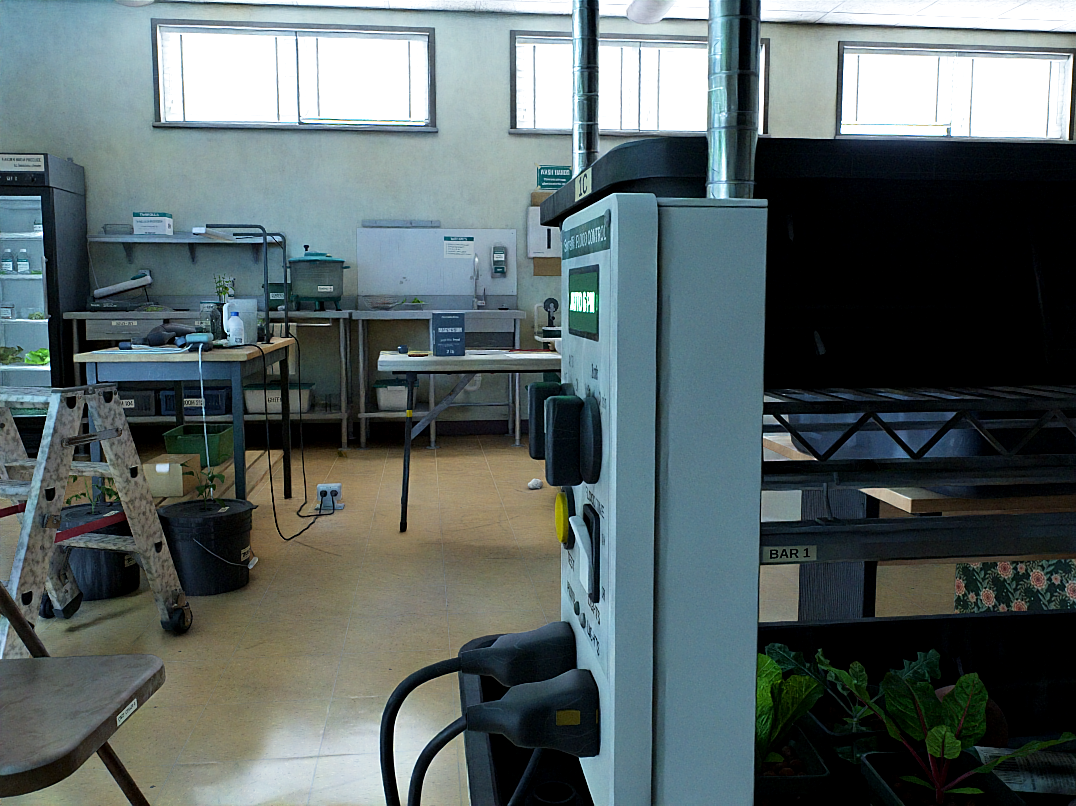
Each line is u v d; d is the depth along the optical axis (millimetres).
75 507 3371
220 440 4318
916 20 6852
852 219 519
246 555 3341
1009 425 849
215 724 2269
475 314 6244
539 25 6704
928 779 693
